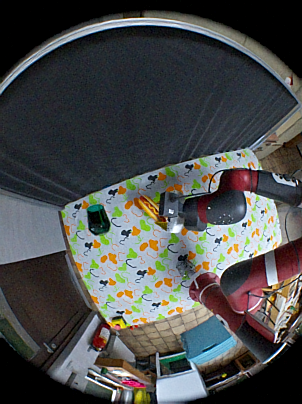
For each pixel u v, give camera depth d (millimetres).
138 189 651
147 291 572
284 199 216
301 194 160
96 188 620
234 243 613
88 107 188
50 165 300
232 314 258
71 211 629
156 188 653
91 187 584
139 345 1120
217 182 665
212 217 280
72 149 290
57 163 307
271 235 618
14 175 212
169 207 325
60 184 419
